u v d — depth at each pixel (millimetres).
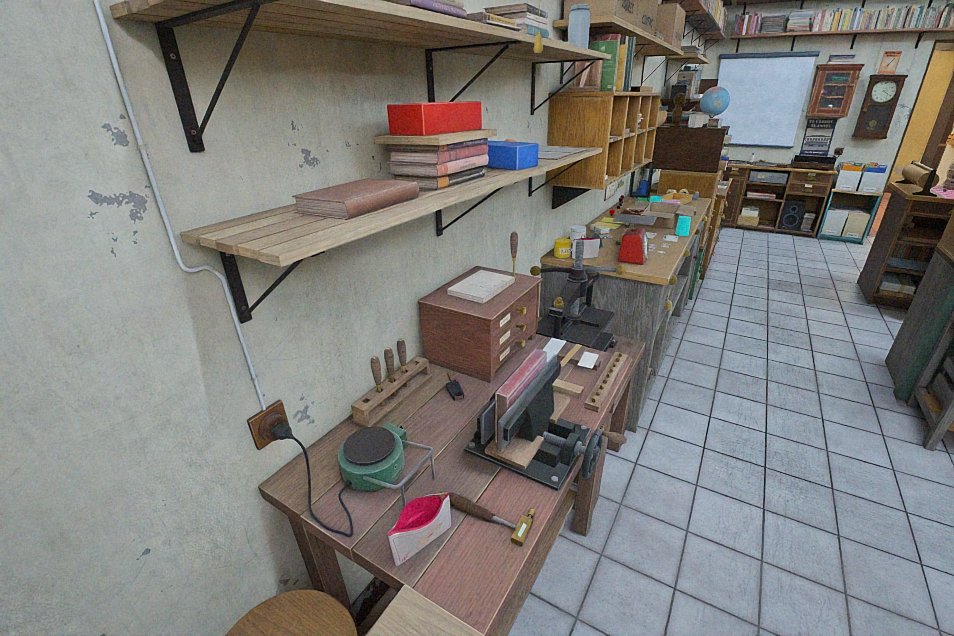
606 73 1797
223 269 819
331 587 1169
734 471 2066
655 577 1618
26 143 545
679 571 1635
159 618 851
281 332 964
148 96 651
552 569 1661
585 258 2145
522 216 1897
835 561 1636
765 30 4978
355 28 783
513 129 1658
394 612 679
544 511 916
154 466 784
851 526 1769
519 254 1958
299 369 1031
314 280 1011
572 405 1229
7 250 553
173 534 843
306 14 640
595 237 2285
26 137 544
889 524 1766
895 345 2750
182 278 758
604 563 1676
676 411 2476
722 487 1984
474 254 1616
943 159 6464
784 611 1483
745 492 1953
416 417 1199
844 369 2794
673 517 1851
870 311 3528
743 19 5035
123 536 760
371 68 1012
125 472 742
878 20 4427
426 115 923
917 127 7257
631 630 1454
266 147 837
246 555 1011
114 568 756
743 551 1696
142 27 623
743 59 5327
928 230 3525
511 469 1012
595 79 1804
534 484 981
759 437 2265
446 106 967
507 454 977
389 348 1196
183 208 733
